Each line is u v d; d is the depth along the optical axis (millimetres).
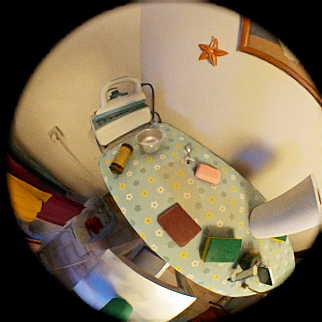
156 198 266
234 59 152
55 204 315
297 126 110
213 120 389
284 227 81
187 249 182
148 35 221
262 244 150
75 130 417
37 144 200
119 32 151
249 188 284
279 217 106
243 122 287
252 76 154
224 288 83
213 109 355
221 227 214
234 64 167
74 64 152
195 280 122
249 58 113
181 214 235
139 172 313
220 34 97
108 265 165
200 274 132
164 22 123
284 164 206
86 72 245
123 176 301
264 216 158
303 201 53
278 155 220
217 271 131
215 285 99
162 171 320
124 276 150
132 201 256
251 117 250
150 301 86
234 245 153
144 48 313
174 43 220
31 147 159
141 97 376
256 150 298
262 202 245
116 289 100
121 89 492
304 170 121
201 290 396
